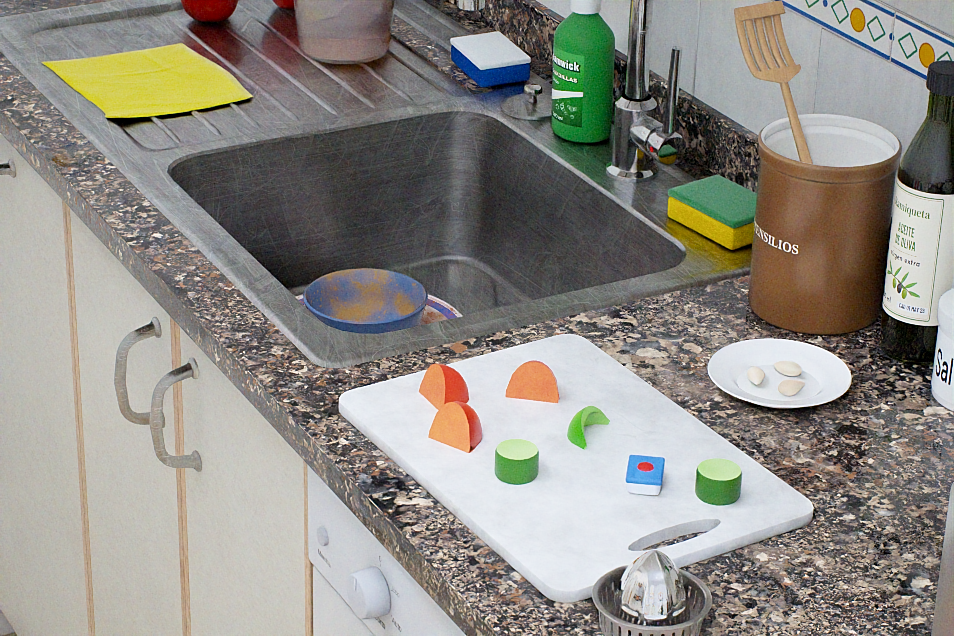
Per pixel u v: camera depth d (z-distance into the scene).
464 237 2.573
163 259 2.174
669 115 2.285
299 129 2.456
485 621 1.662
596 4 2.390
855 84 2.163
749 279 2.111
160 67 2.614
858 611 1.684
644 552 1.726
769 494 1.804
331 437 1.888
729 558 1.742
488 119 2.514
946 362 1.939
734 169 2.347
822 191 2.006
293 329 2.046
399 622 1.866
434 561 1.729
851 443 1.900
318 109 2.524
